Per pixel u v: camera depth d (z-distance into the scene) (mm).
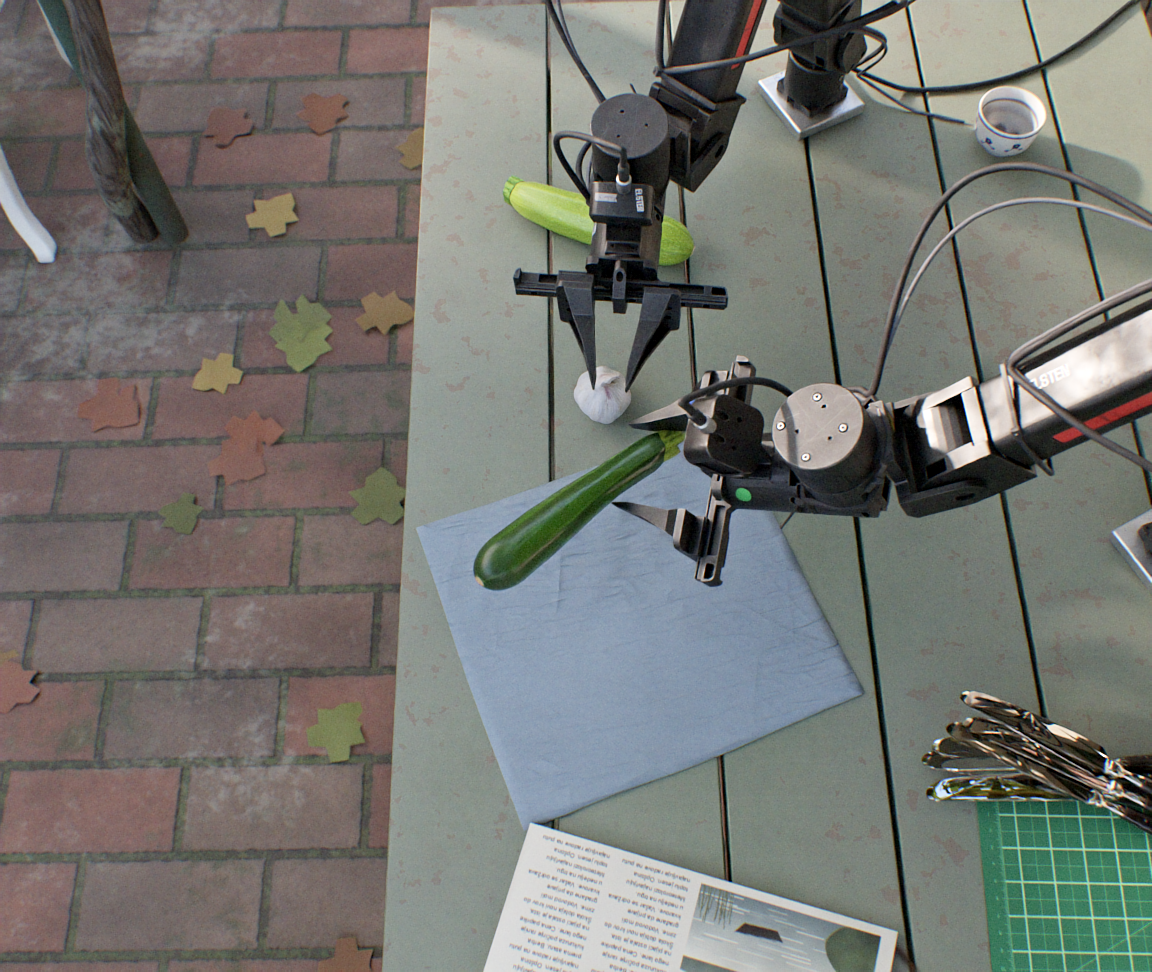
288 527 1898
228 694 1779
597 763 976
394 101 2290
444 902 931
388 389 2007
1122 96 1287
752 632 1023
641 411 1123
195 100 2300
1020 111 1247
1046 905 920
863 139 1265
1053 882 927
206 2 2418
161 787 1719
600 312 1173
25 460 1958
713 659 1013
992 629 1023
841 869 937
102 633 1824
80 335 2065
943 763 937
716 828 953
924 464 812
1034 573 1045
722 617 1030
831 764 974
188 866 1669
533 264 1199
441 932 922
